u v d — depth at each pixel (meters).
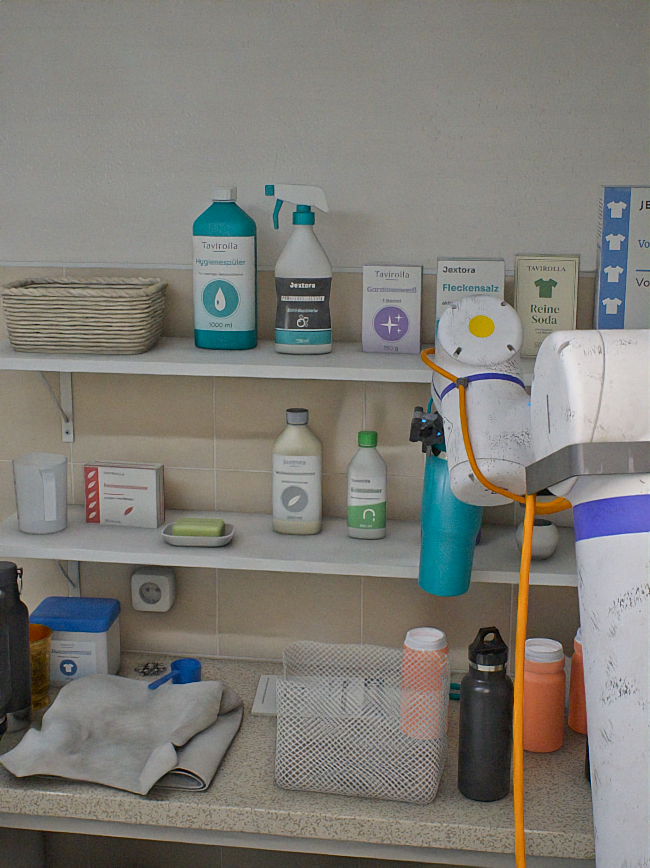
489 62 2.028
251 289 2.051
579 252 2.072
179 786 1.848
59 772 1.867
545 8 1.999
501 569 1.963
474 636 2.239
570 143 2.037
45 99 2.142
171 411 2.229
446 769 1.917
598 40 1.998
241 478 2.237
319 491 2.115
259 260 2.150
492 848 1.763
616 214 1.907
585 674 0.920
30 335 2.027
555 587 2.199
